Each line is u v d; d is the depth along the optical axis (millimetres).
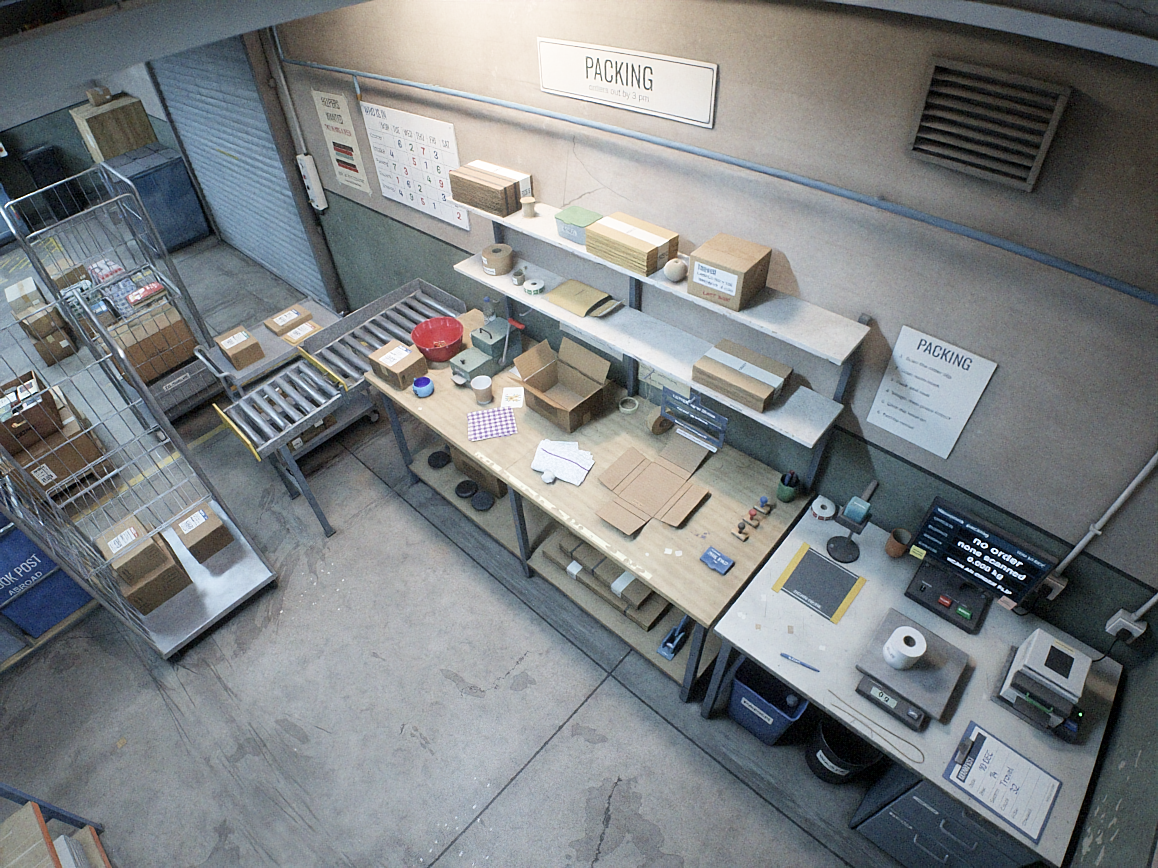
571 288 2690
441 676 2959
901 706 1848
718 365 2213
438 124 2888
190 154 5755
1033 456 1790
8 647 2977
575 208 2388
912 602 2141
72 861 2149
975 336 1725
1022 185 1404
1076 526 1801
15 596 2869
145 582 2973
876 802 2172
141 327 4024
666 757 2643
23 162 6852
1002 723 1811
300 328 3615
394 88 2981
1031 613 2071
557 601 3229
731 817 2451
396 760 2679
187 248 6493
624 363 2971
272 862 2377
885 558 2279
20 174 7127
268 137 4231
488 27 2335
